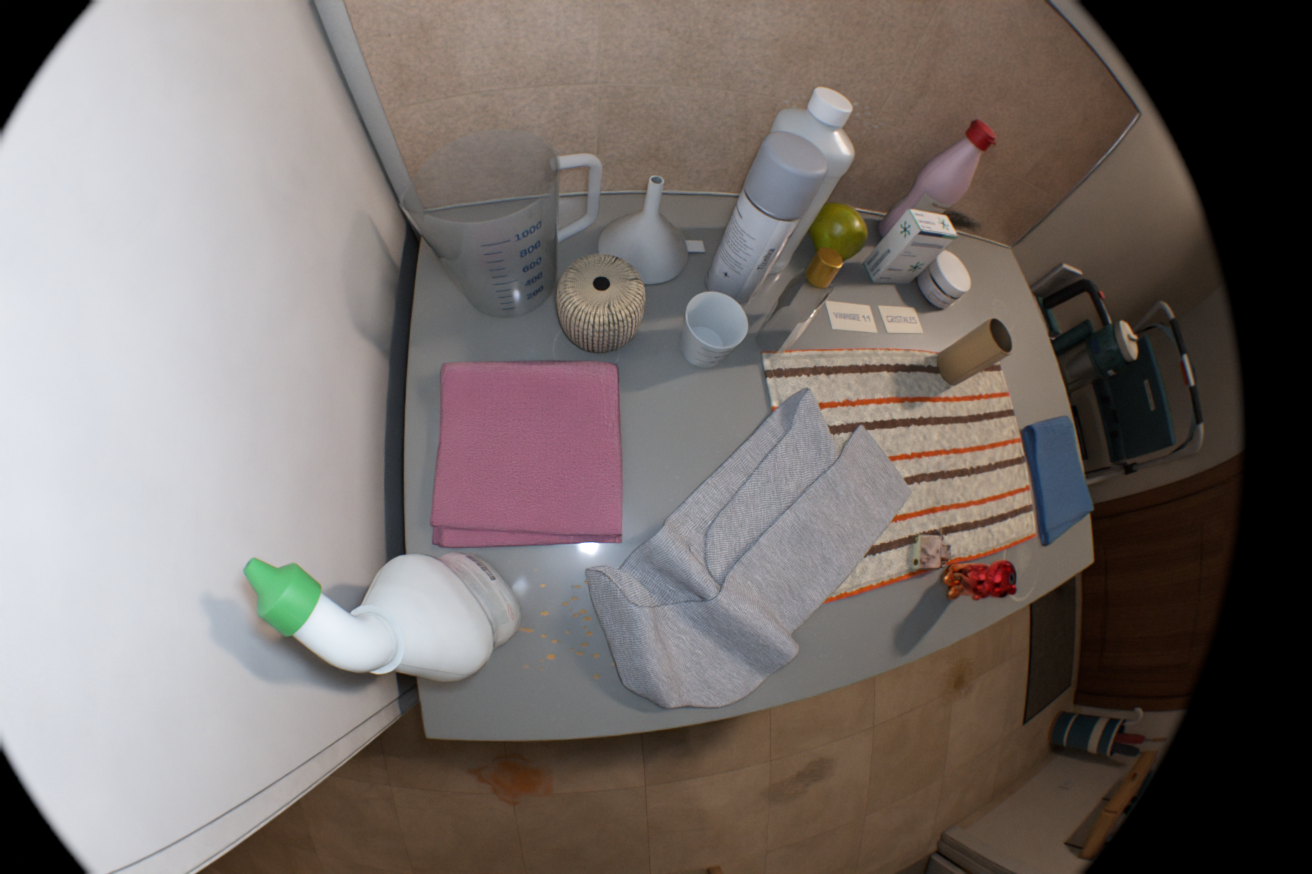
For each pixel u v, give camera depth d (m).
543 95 0.326
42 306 0.064
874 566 0.359
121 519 0.107
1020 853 0.494
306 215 0.255
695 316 0.401
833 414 0.396
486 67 0.287
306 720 0.205
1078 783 0.580
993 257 0.477
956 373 0.387
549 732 0.327
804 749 1.076
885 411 0.399
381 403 0.407
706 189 0.462
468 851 0.977
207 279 0.162
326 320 0.298
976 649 1.131
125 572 0.104
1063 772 0.731
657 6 0.236
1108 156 0.212
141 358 0.122
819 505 0.364
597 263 0.351
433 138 0.357
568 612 0.355
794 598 0.352
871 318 0.431
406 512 0.374
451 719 0.328
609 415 0.386
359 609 0.169
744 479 0.380
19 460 0.057
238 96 0.149
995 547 0.361
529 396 0.386
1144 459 0.814
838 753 1.065
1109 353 0.424
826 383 0.404
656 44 0.275
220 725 0.133
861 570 0.359
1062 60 0.129
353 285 0.344
